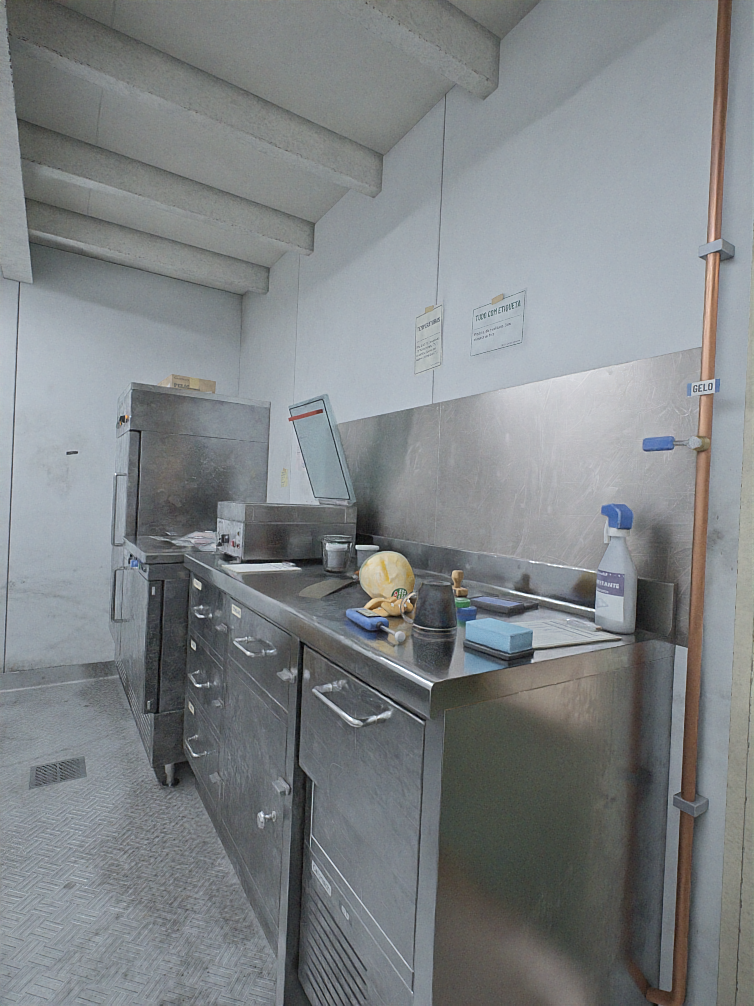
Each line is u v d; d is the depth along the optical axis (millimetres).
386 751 814
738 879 889
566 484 1217
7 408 2776
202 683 1748
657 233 1053
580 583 1157
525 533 1318
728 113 948
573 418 1207
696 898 949
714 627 939
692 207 996
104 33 1468
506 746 755
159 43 1523
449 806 699
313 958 1050
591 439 1164
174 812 1821
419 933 718
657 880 984
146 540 2346
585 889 865
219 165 2081
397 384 1838
